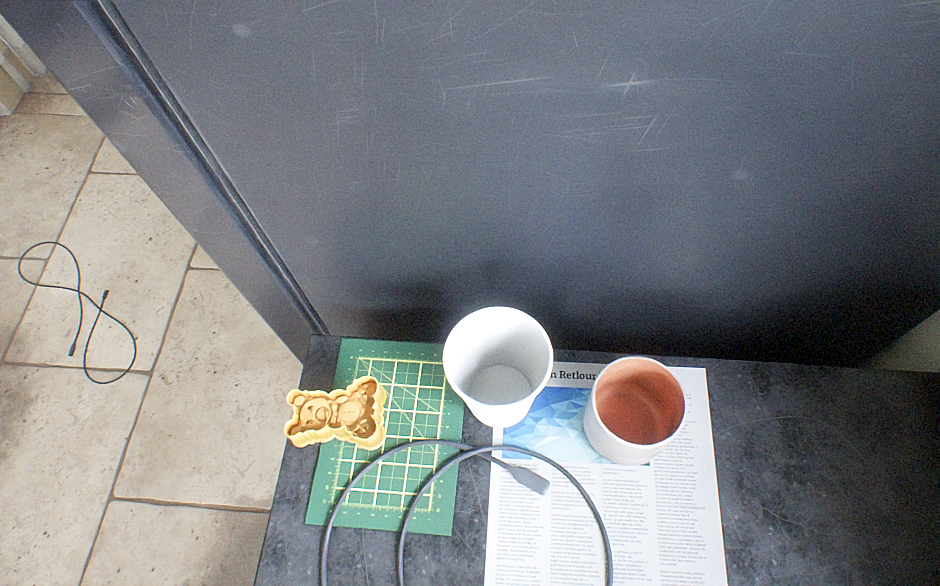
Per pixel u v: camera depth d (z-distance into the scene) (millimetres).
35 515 1456
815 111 374
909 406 596
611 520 558
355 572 545
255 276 634
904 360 689
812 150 405
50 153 1955
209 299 1702
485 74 369
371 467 580
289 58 370
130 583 1383
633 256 540
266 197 504
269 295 672
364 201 498
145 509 1454
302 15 341
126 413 1562
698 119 388
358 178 471
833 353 692
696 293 592
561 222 502
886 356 723
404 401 611
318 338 647
